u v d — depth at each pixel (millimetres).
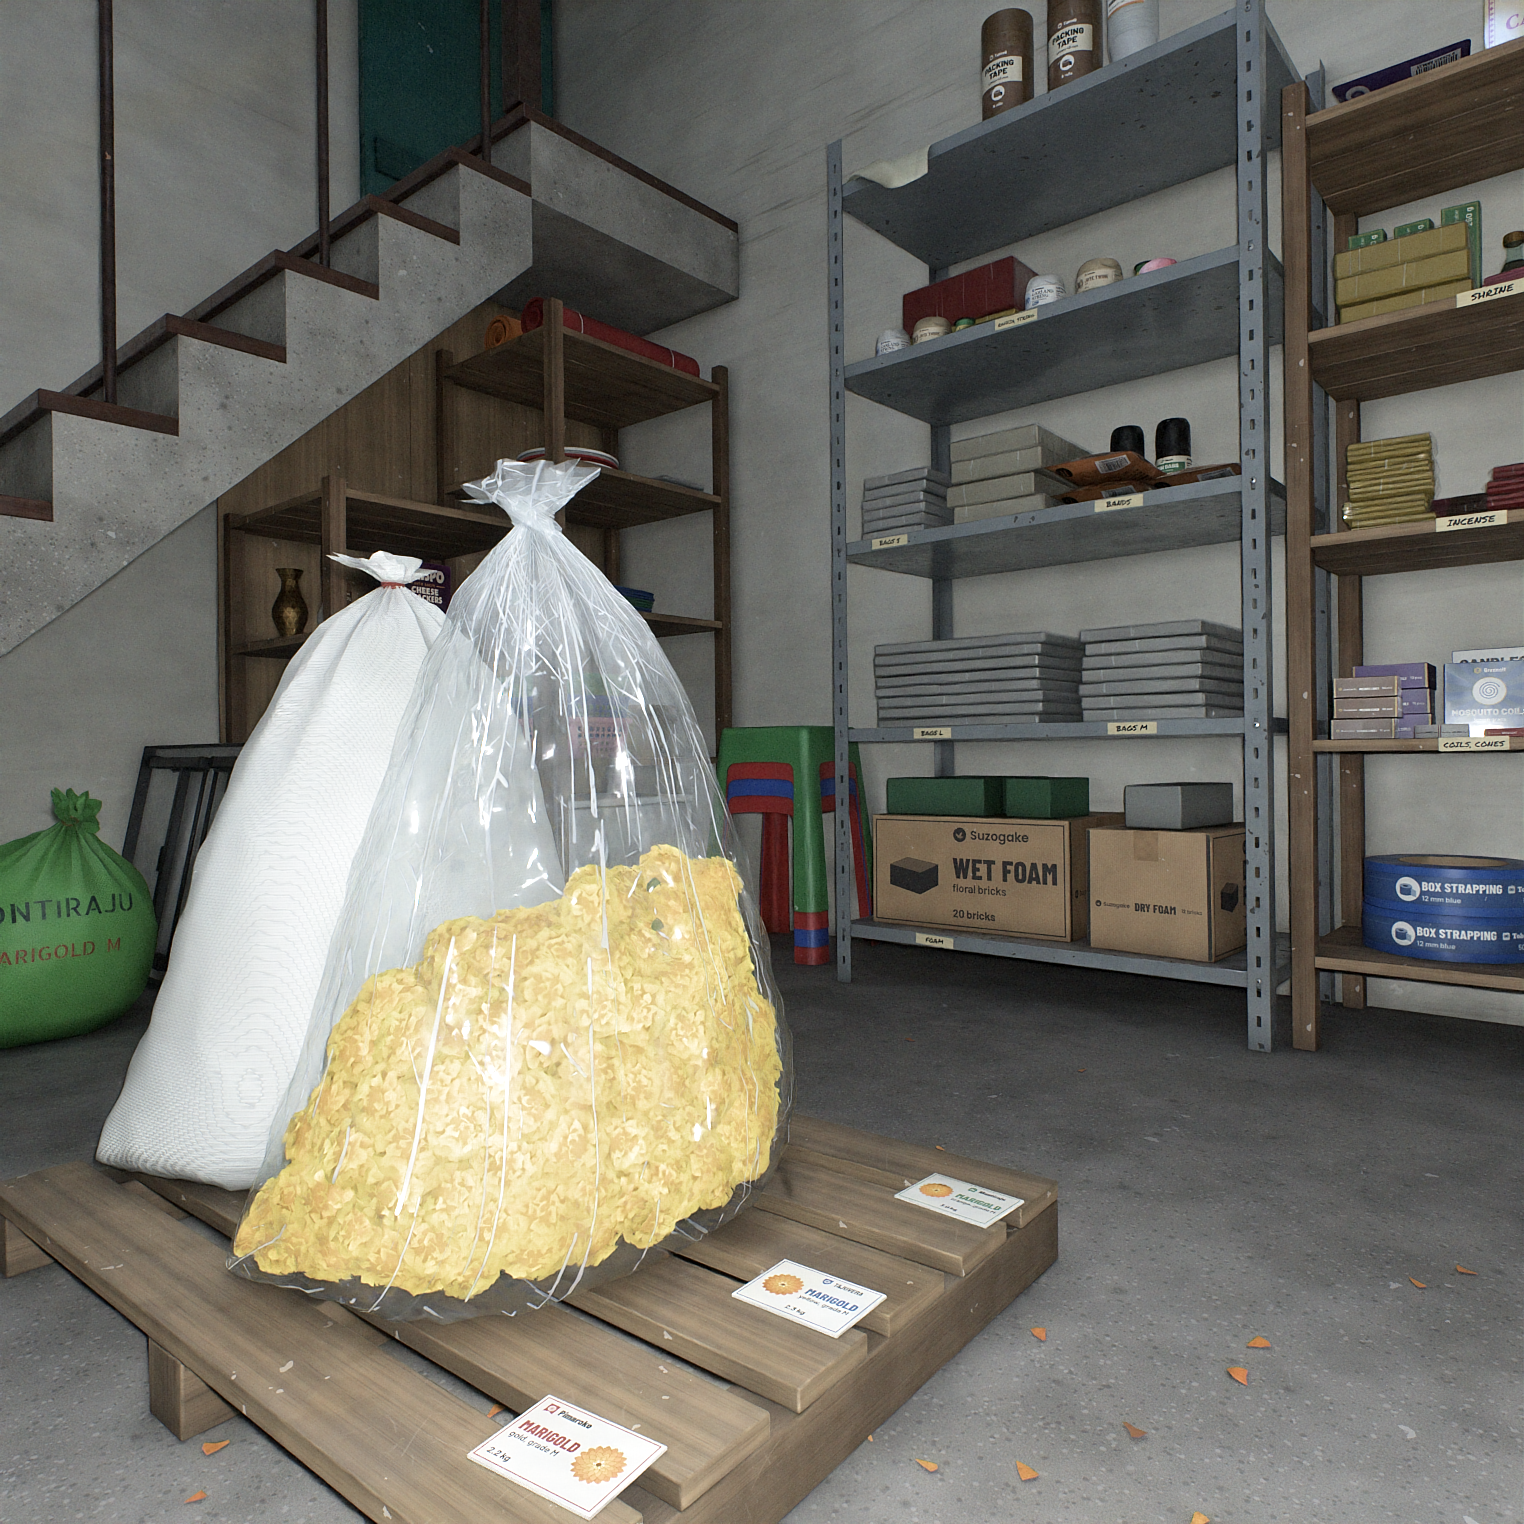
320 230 2171
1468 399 1928
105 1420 801
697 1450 642
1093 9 2071
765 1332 772
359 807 1059
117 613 2629
